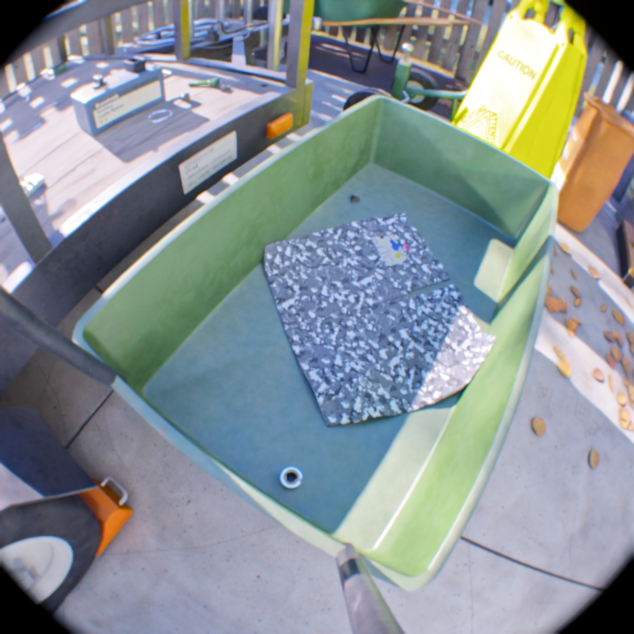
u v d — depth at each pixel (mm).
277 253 697
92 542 508
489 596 582
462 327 651
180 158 507
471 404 496
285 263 694
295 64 596
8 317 188
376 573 267
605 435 815
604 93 1478
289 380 575
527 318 459
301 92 667
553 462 776
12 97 796
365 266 707
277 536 667
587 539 636
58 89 743
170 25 1722
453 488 360
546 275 483
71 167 492
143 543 616
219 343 598
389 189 853
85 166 494
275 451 512
